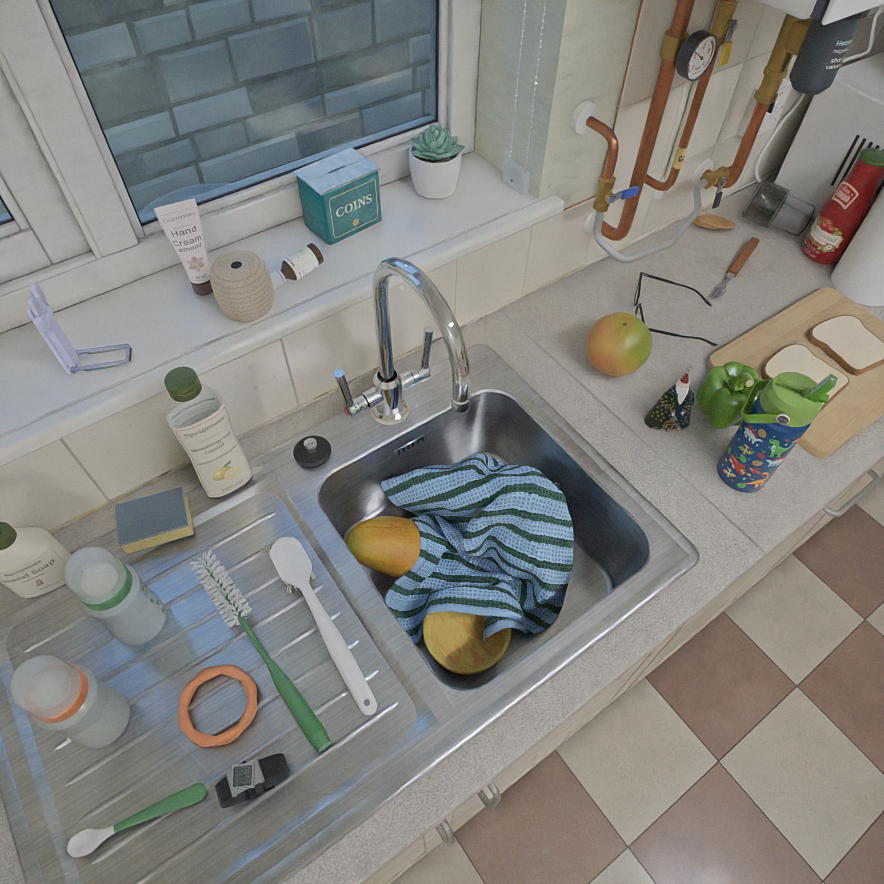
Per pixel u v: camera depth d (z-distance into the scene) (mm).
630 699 1623
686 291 1192
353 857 664
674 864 1411
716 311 1161
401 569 937
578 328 1131
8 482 787
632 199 1041
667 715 1600
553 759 1539
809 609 1766
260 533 892
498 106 1005
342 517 1030
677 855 1421
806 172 1278
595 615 819
